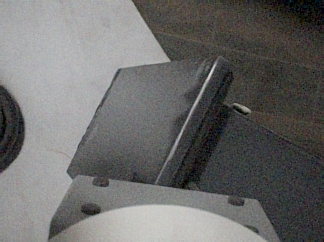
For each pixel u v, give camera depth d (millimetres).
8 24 555
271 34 1487
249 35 1473
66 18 568
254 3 1479
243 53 1467
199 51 1440
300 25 1507
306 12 1513
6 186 549
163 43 1418
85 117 569
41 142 558
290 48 1498
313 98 1508
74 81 568
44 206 557
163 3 1422
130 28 583
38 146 557
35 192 555
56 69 564
